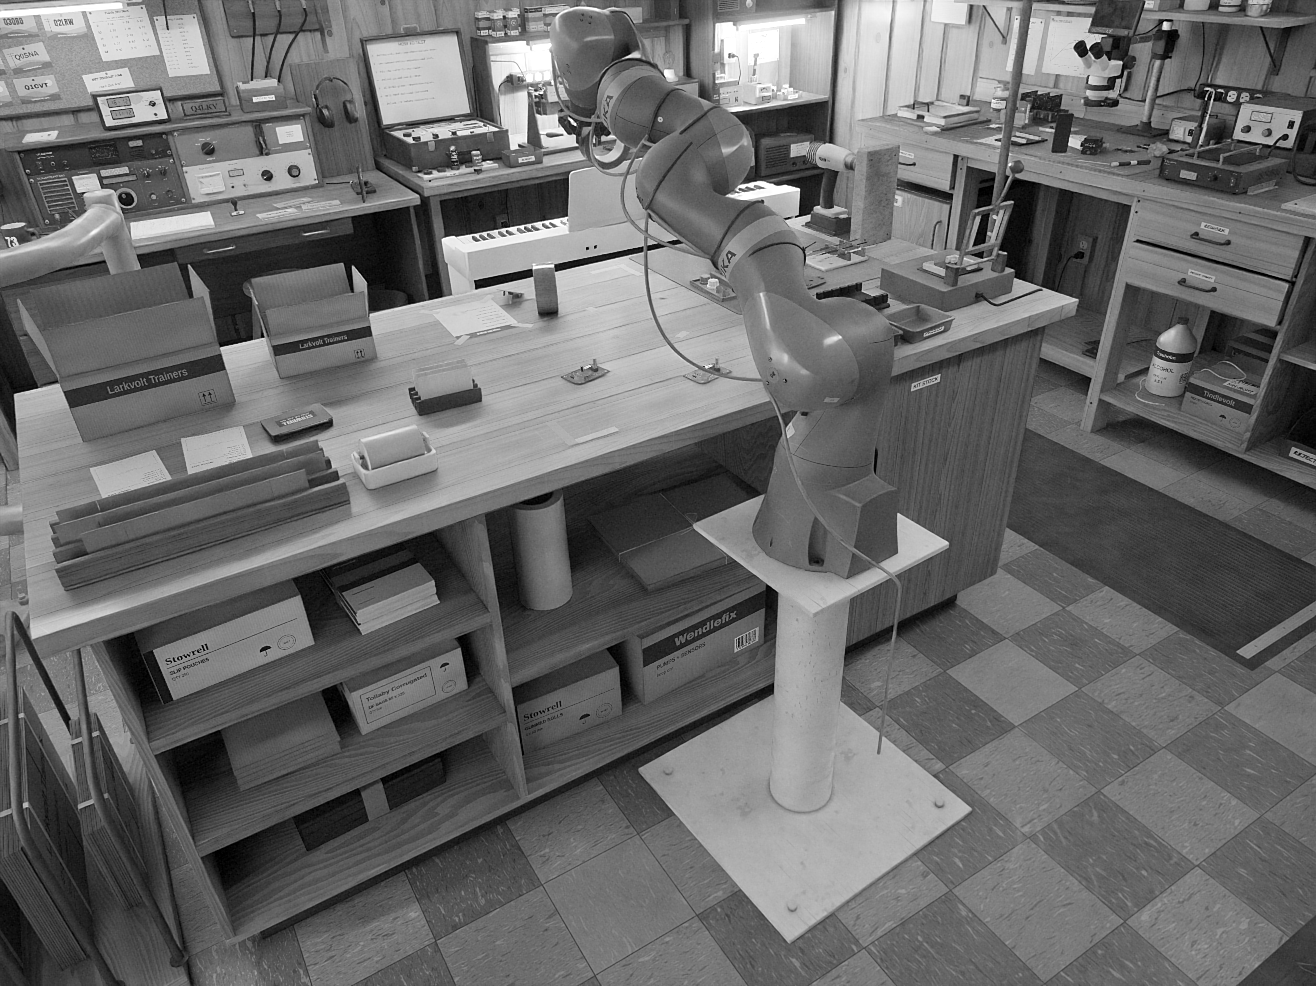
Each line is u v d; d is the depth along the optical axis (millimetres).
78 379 1670
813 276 2329
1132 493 3090
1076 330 3845
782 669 1873
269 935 1855
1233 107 3328
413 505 1500
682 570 2042
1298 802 2045
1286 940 1781
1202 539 2863
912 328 2030
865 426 1576
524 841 2027
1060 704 2313
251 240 3486
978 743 2216
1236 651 2442
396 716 1829
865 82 4770
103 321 1631
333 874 1837
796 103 4859
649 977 1762
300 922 1882
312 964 1806
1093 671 2406
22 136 3409
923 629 2564
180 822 1559
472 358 1981
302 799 1677
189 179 3614
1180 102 3479
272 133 3694
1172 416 3202
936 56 4350
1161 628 2535
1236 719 2252
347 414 1780
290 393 1866
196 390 1789
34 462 1662
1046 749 2194
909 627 2573
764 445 2259
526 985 1757
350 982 1773
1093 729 2241
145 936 1824
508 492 1551
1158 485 3135
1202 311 3538
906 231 3949
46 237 2328
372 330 2133
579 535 2207
